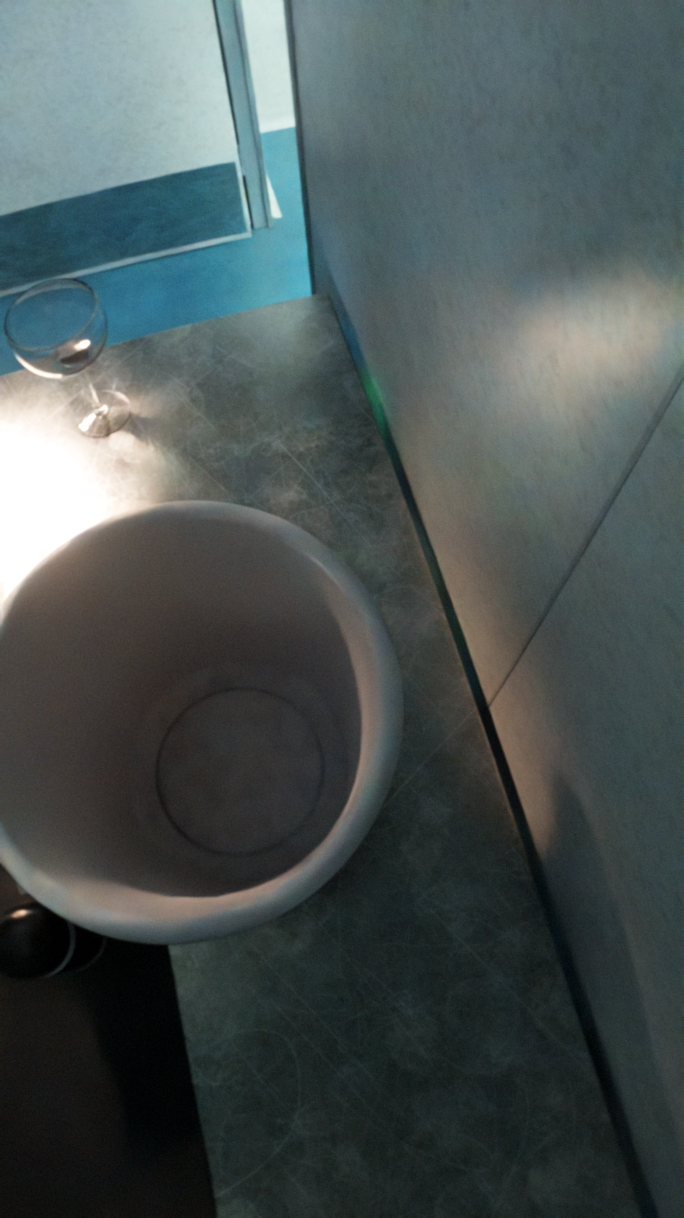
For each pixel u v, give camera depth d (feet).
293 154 7.360
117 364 3.050
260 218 6.762
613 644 1.306
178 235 6.544
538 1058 1.941
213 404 2.934
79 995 2.047
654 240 0.841
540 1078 1.918
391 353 2.502
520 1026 1.981
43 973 1.764
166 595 1.974
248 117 5.755
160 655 2.222
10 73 4.790
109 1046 1.985
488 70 1.126
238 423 2.889
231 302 6.455
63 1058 1.972
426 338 2.009
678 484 0.952
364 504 2.715
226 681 2.447
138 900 1.488
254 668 2.449
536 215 1.132
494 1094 1.906
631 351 0.976
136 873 1.784
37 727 1.744
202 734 2.361
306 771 2.302
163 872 1.966
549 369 1.268
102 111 5.253
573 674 1.556
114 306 6.514
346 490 2.742
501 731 2.349
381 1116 1.895
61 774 1.819
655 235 0.835
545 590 1.605
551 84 0.951
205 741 2.351
